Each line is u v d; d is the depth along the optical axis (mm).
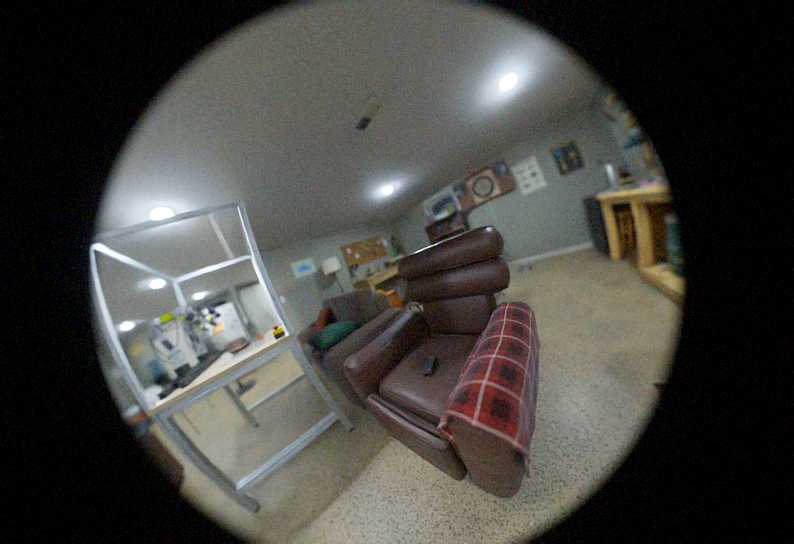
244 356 736
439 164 2055
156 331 541
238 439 1026
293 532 345
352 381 815
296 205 1680
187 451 370
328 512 439
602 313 796
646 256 659
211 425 1291
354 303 1570
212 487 535
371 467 648
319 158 1147
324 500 500
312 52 399
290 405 1440
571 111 1146
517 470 257
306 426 1088
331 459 747
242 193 1051
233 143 637
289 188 1334
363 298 1504
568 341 816
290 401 1516
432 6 295
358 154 1304
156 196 558
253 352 751
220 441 1009
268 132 704
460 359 690
